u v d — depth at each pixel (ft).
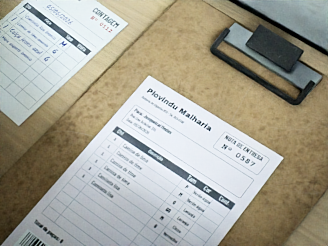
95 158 2.481
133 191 2.407
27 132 2.579
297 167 2.387
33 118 2.604
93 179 2.444
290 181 2.367
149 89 2.589
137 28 2.742
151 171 2.435
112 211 2.381
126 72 2.638
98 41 2.729
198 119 2.509
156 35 2.702
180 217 2.345
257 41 2.592
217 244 2.288
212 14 2.719
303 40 2.729
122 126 2.529
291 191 2.350
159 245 2.308
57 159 2.500
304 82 2.518
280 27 2.767
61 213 2.397
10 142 2.567
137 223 2.352
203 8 2.737
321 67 2.574
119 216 2.370
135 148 2.483
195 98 2.555
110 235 2.342
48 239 2.358
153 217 2.356
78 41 2.739
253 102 2.522
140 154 2.470
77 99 2.622
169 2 2.784
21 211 2.421
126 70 2.642
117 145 2.496
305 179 2.364
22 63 2.719
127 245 2.319
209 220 2.329
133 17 2.769
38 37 2.768
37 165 2.497
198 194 2.377
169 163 2.442
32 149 2.529
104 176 2.445
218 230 2.310
